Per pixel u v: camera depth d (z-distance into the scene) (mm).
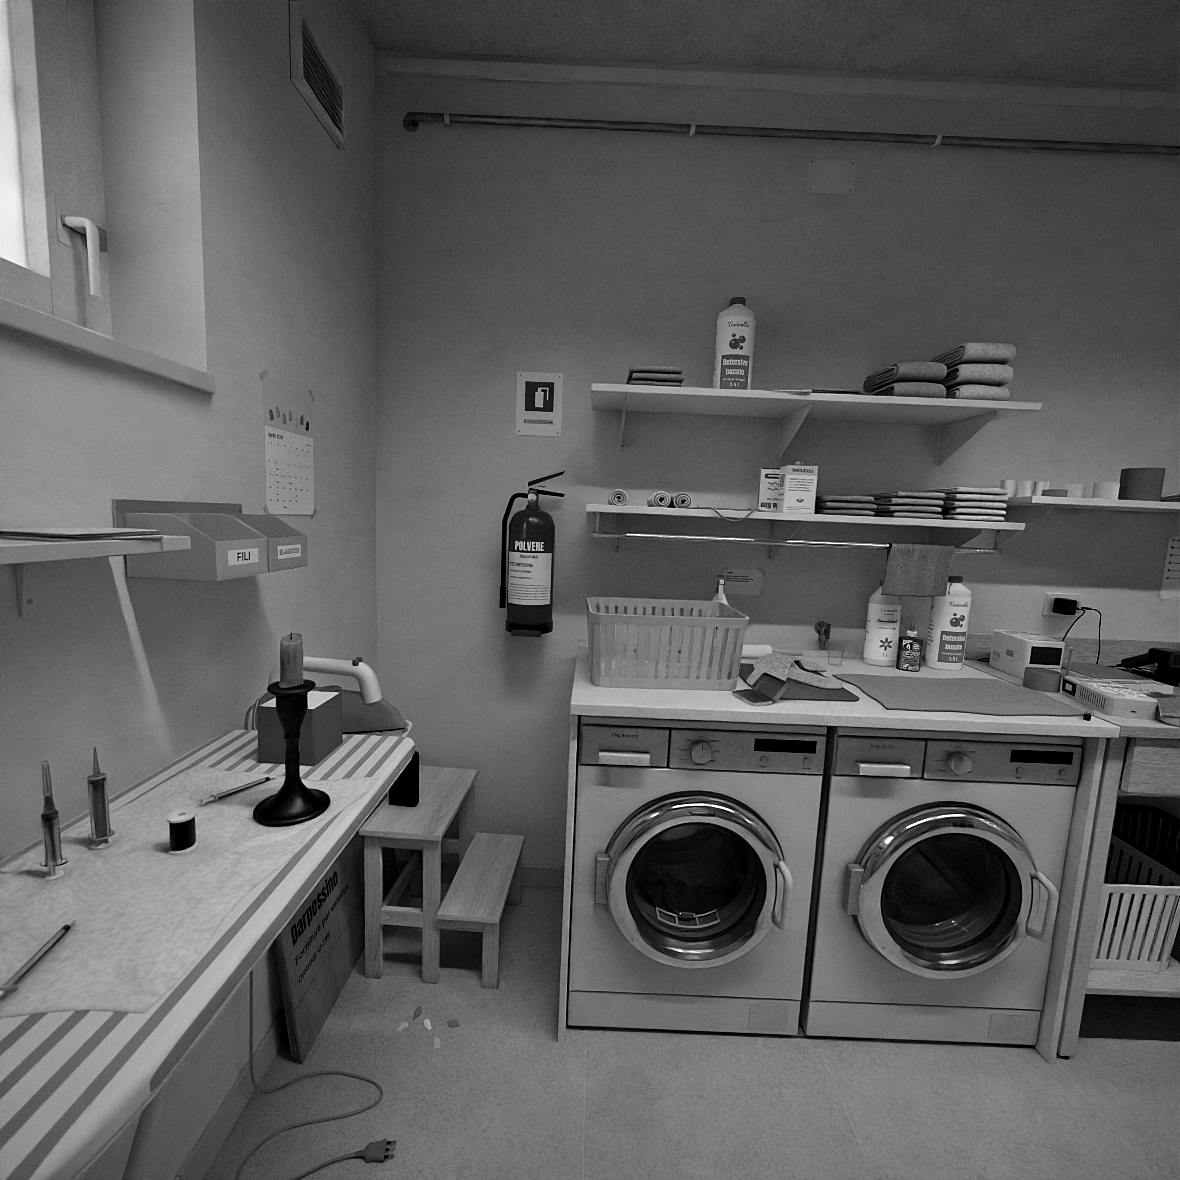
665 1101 1281
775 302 1770
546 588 1734
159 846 685
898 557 1624
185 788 825
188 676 1014
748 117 1706
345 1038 1399
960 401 1533
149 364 874
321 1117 1216
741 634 1400
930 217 1738
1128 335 1778
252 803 792
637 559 1868
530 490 1731
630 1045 1413
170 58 966
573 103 1703
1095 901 1371
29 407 711
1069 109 1701
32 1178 350
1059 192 1729
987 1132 1244
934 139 1676
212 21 1004
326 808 782
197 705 1041
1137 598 1878
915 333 1779
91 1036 441
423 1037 1411
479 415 1814
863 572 1870
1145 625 1888
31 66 861
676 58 1672
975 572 1869
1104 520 1847
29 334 697
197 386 981
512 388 1804
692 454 1826
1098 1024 1534
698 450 1825
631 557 1867
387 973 1600
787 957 1415
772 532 1852
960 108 1701
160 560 861
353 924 1629
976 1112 1286
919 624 1891
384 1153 1143
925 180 1726
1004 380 1565
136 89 972
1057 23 1505
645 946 1361
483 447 1826
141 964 510
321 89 1357
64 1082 405
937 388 1562
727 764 1351
